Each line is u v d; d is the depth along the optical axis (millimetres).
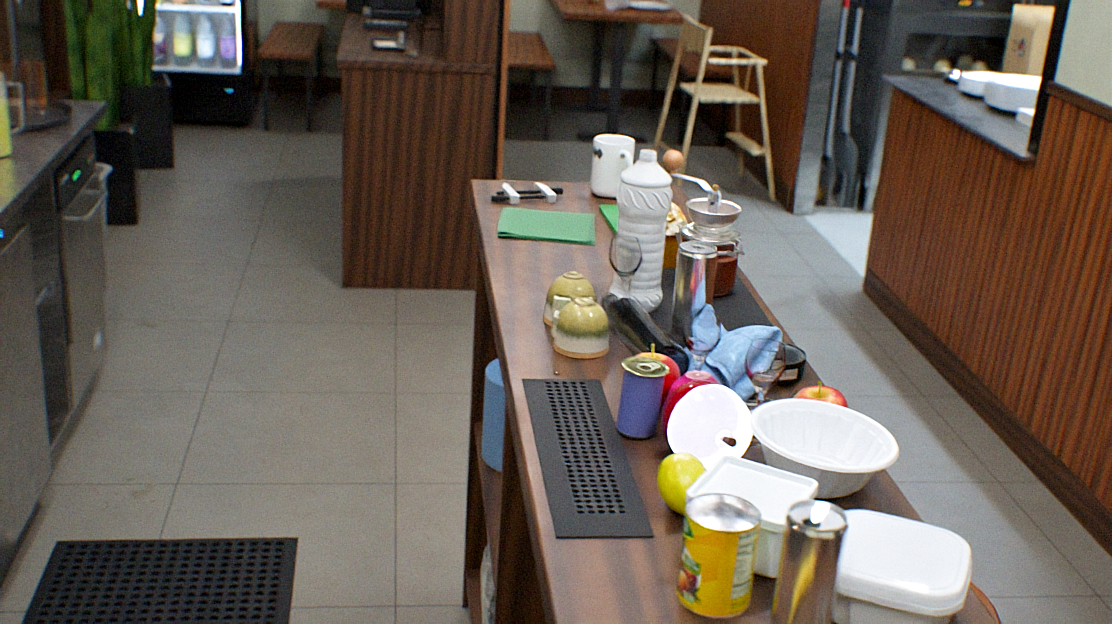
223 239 5536
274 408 4062
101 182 4092
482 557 3078
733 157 7428
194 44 7688
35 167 3207
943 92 4877
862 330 5008
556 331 1919
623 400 1663
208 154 6785
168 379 4210
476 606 2943
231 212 5891
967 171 4462
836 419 1627
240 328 4642
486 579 2725
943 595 1252
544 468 1575
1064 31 3854
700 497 1333
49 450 3350
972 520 3677
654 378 1640
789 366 1841
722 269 2146
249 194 6168
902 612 1270
